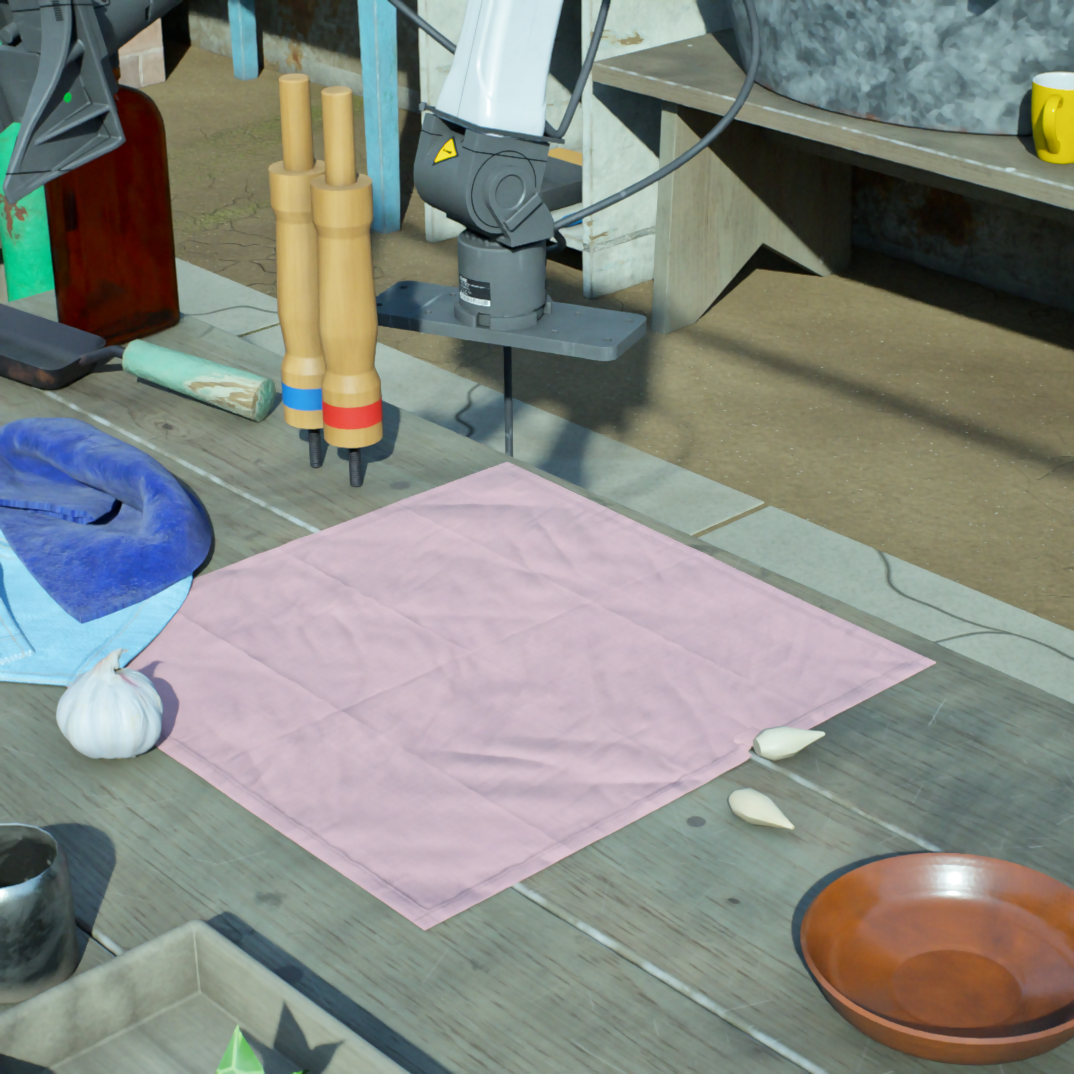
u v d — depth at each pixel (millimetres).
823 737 1129
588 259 3789
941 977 943
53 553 1276
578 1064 906
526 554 1311
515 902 1006
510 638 1221
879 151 3202
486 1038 921
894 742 1124
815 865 1029
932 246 3926
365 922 994
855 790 1085
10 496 1312
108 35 1326
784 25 3290
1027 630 2765
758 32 1583
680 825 1060
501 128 1538
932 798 1078
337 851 1042
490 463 1428
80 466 1326
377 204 4122
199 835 1056
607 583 1278
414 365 3557
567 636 1223
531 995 946
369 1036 923
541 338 1592
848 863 1030
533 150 1561
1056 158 3066
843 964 944
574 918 996
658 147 3809
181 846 1048
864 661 1196
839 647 1209
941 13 3094
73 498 1328
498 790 1086
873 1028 887
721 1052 912
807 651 1206
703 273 3688
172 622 1241
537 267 1604
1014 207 3346
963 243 3873
